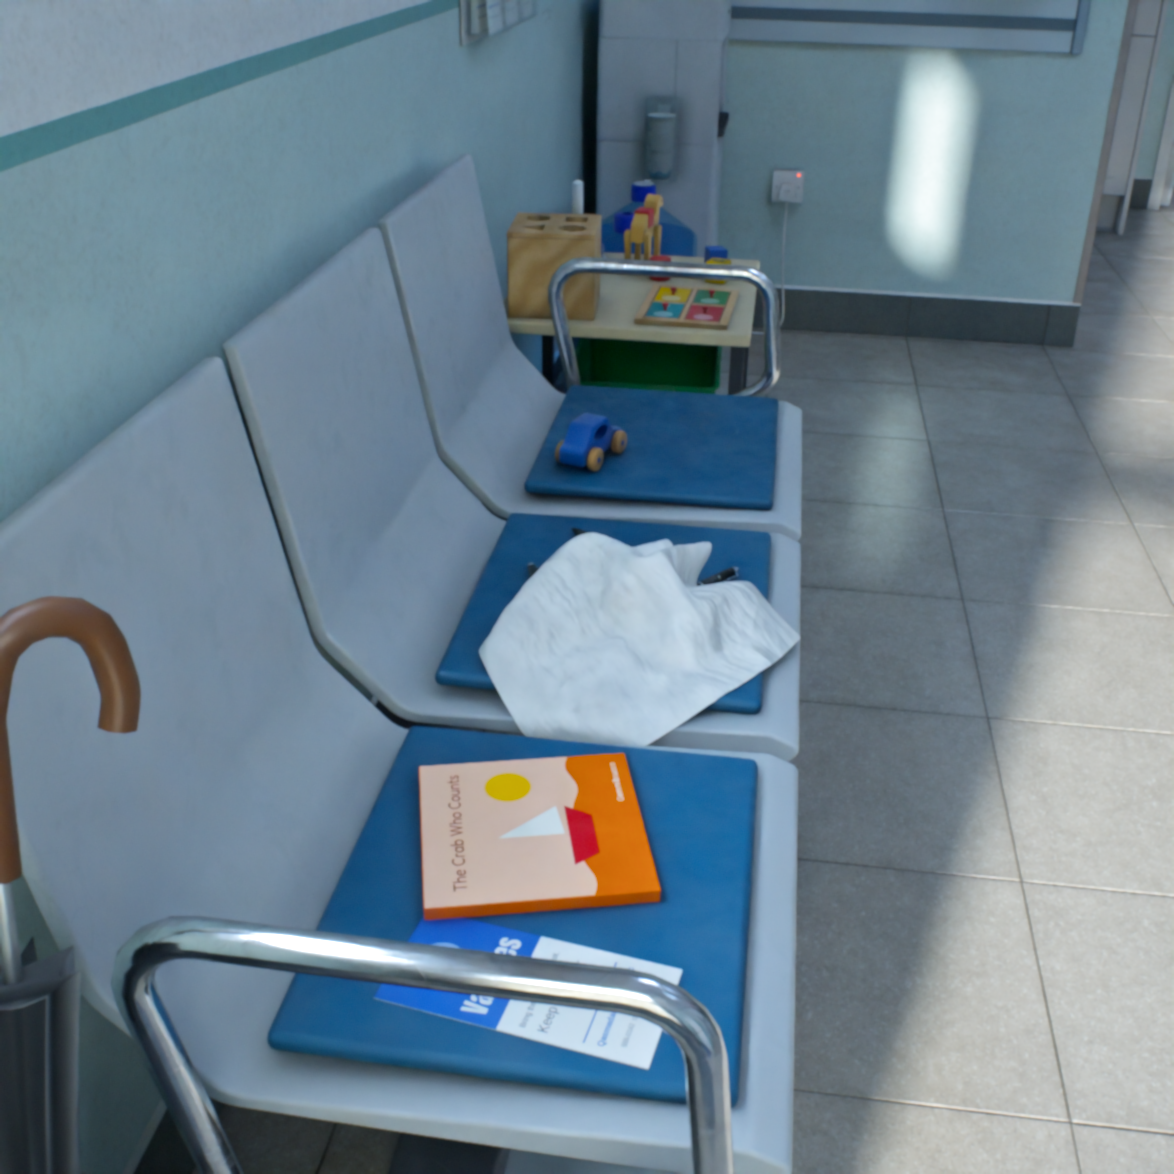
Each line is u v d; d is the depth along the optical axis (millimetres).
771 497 1748
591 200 3625
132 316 1072
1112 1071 1459
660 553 1381
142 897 948
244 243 1287
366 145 1636
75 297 981
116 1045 1149
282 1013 944
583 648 1379
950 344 3761
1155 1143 1374
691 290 2386
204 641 1072
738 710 1318
